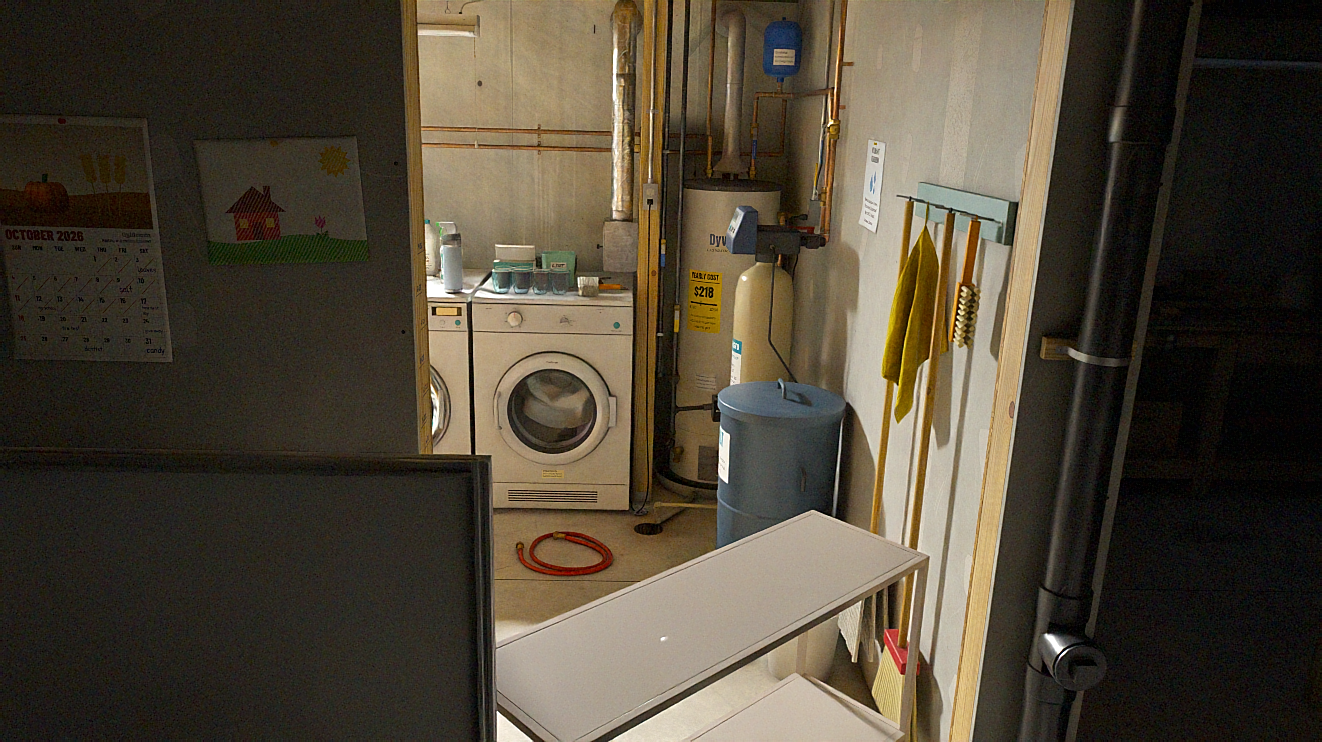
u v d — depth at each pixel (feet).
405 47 5.160
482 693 3.762
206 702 3.816
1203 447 14.699
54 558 3.630
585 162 15.198
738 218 11.354
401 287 5.450
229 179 5.261
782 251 11.302
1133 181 5.024
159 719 3.832
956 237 7.327
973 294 6.494
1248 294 15.516
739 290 11.618
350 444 5.702
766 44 13.416
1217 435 14.650
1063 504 5.595
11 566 3.635
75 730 3.836
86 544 3.618
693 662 4.742
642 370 13.706
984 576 6.199
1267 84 15.083
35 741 3.845
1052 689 5.834
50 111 5.151
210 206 5.299
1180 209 15.594
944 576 7.436
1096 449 5.424
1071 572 5.639
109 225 5.316
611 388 13.223
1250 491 15.372
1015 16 6.288
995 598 6.071
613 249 13.469
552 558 12.342
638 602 5.316
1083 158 5.330
